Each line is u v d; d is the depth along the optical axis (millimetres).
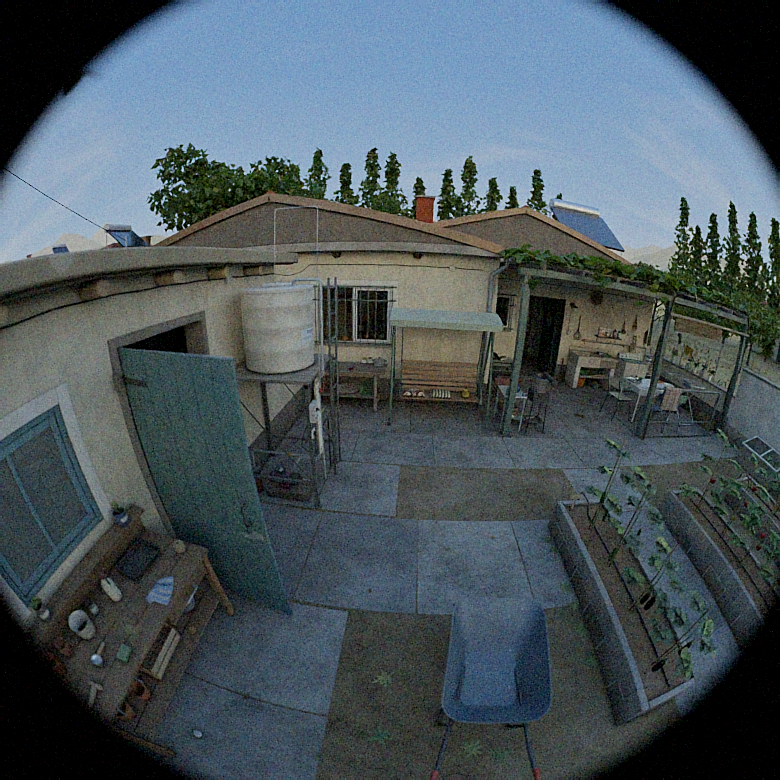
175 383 1498
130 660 855
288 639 1866
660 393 5020
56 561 947
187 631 1496
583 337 7181
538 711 981
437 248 4886
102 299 1419
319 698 1442
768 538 1714
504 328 7257
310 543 2841
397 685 1579
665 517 2787
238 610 2032
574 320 7060
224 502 1723
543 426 5006
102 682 636
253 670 1563
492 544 2863
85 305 1288
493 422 5410
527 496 3541
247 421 3562
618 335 6923
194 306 2421
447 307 5503
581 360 6838
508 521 3160
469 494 3616
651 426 5190
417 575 2539
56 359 1113
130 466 1733
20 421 856
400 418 5490
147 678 1040
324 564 2613
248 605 2097
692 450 4213
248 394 3568
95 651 786
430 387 5551
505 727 1188
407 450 4528
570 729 1035
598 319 6981
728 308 3872
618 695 1094
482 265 5194
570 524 2585
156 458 1804
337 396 3872
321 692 1489
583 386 7313
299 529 3005
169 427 1637
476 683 1347
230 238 5054
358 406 5905
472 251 4854
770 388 3181
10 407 792
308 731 1186
